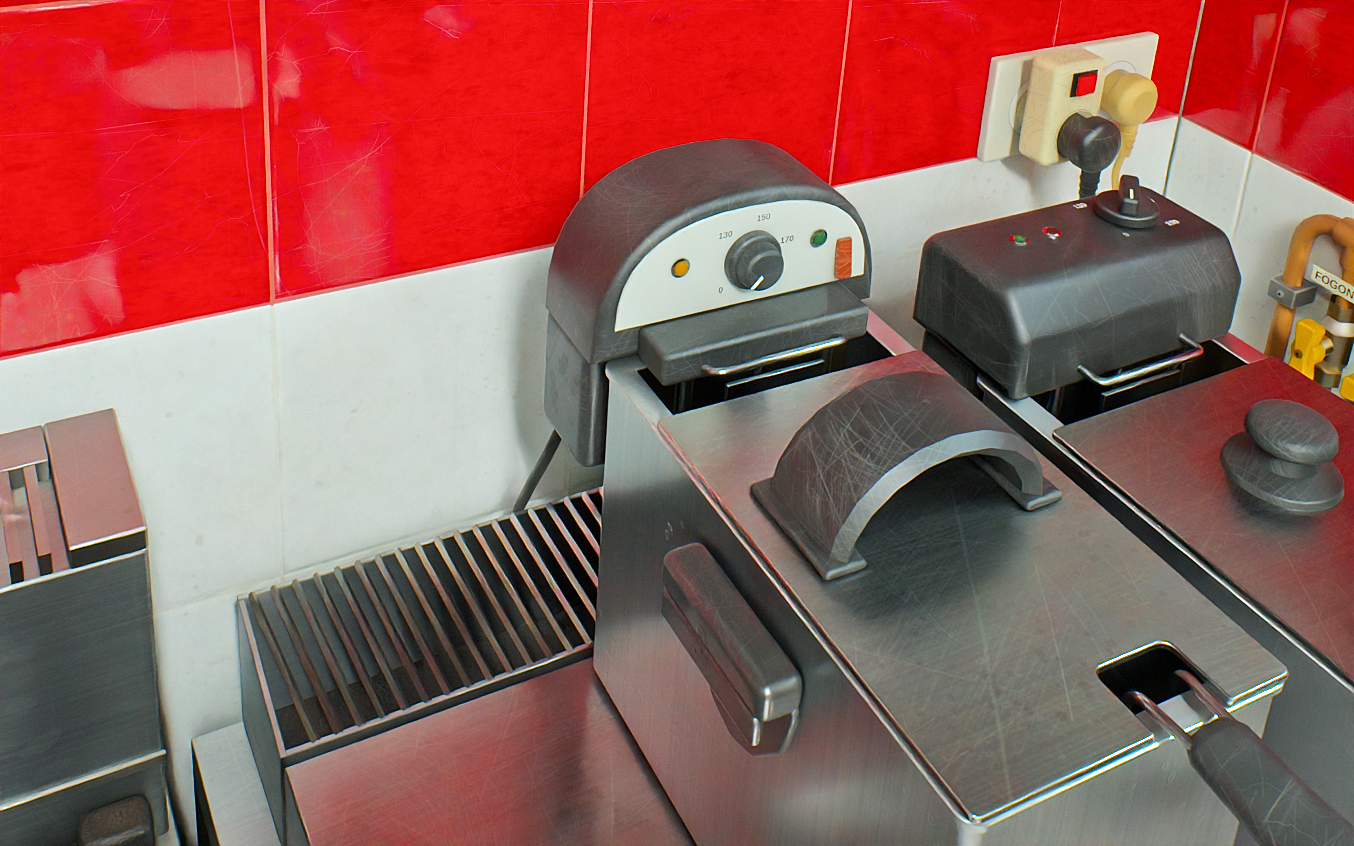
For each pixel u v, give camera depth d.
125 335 0.792
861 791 0.553
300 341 0.846
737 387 0.730
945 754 0.512
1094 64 1.029
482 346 0.913
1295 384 0.796
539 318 0.928
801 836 0.601
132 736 0.718
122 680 0.704
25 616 0.667
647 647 0.727
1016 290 0.763
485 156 0.867
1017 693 0.541
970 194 1.091
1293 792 0.500
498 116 0.862
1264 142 1.113
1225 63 1.138
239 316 0.821
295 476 0.876
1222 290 0.827
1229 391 0.785
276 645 0.789
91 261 0.767
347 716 0.845
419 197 0.854
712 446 0.670
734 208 0.739
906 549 0.612
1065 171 1.137
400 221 0.853
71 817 0.716
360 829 0.702
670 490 0.683
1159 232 0.832
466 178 0.865
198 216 0.788
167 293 0.794
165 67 0.752
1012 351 0.760
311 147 0.809
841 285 0.787
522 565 0.859
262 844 0.767
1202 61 1.158
